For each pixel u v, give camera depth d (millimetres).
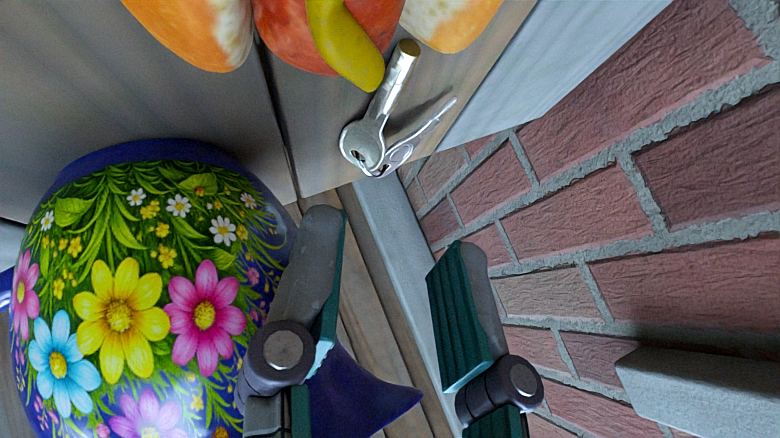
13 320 107
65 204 112
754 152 210
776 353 236
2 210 137
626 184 296
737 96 209
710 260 255
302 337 85
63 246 105
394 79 139
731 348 263
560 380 495
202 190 122
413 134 200
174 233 110
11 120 100
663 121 252
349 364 149
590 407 452
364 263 807
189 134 140
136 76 103
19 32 79
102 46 90
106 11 83
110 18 85
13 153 112
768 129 201
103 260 103
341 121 181
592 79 291
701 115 229
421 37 65
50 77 93
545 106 304
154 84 109
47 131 109
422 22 62
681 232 267
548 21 170
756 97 201
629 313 340
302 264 100
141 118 121
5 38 79
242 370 83
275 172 207
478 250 132
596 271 361
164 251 107
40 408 100
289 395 79
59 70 92
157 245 107
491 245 544
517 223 460
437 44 64
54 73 92
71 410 97
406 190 827
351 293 793
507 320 581
